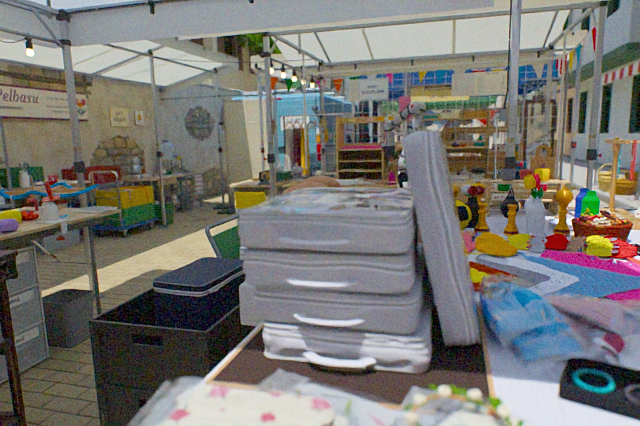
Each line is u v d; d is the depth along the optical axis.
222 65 7.489
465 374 0.798
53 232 2.493
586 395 0.702
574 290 1.210
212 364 1.313
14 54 5.026
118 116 6.877
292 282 0.791
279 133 7.913
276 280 0.832
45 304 2.623
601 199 7.711
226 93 10.213
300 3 2.809
